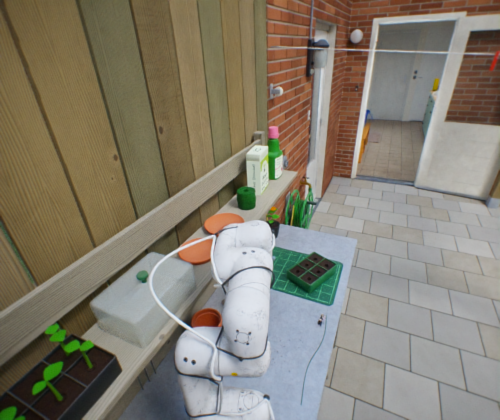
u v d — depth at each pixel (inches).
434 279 98.51
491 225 125.66
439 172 150.27
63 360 22.66
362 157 207.05
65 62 23.59
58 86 23.42
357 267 105.44
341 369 72.38
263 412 23.05
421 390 67.34
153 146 34.31
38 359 25.92
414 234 121.95
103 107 27.43
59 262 26.13
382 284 97.37
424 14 127.09
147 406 34.27
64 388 20.74
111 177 29.64
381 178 173.64
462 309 87.09
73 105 24.80
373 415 63.19
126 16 27.97
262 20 54.46
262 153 48.16
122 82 28.86
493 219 129.77
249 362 18.39
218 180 44.94
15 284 23.08
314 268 51.72
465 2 120.02
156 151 34.91
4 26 19.60
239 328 17.33
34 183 23.05
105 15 26.01
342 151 169.96
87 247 28.51
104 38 26.31
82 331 29.70
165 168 36.92
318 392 34.93
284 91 72.54
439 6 123.86
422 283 97.07
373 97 300.02
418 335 79.94
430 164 151.09
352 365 73.18
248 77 53.33
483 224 126.57
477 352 75.01
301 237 63.43
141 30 29.85
